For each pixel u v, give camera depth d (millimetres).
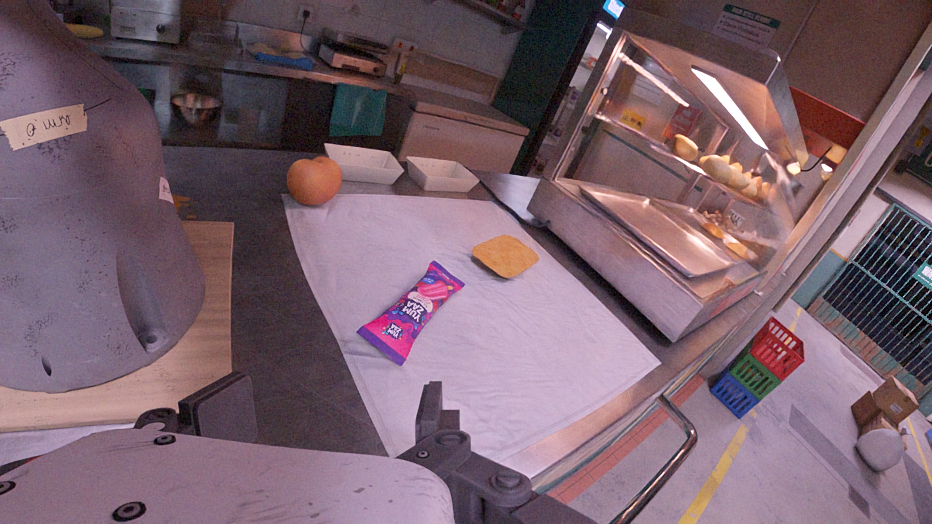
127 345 241
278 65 1419
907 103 1341
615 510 1331
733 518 1457
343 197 644
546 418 413
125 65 1382
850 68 1559
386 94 1745
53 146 158
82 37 934
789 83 1840
